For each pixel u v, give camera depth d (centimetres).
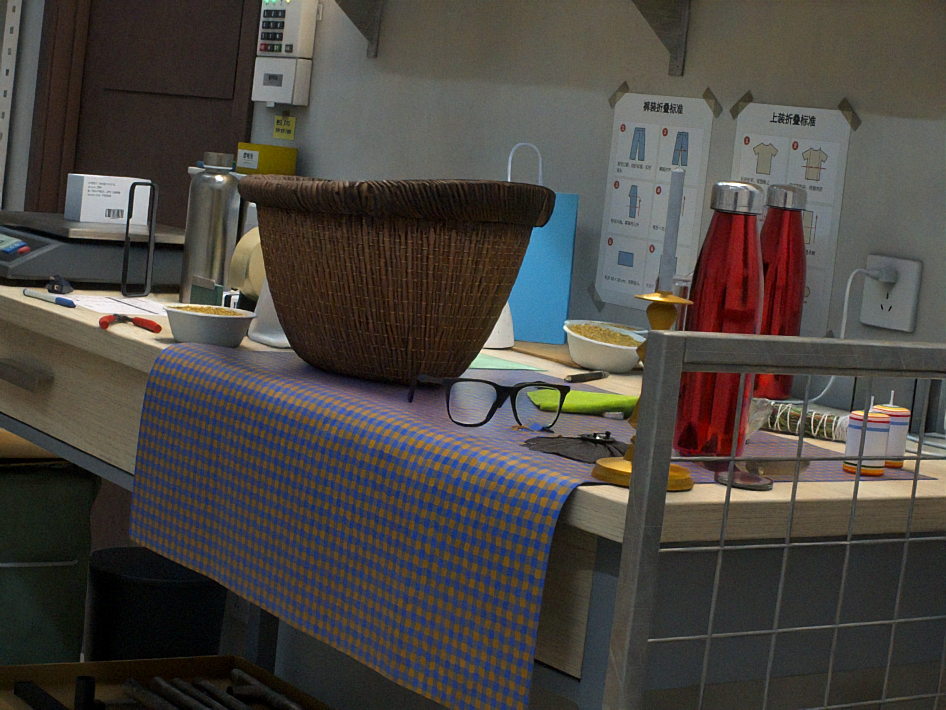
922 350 169.6
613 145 288.4
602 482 173.3
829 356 163.5
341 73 349.9
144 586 353.5
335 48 351.8
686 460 157.9
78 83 455.8
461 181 212.2
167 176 419.4
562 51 298.7
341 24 350.3
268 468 210.2
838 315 251.2
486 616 177.3
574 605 176.6
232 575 216.1
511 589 174.6
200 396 223.8
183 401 226.8
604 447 186.7
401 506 189.1
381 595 191.1
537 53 303.7
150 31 427.5
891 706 241.8
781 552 181.6
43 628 340.3
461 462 183.7
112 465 255.0
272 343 247.5
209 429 221.2
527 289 284.5
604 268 289.5
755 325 190.6
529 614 172.5
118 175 439.1
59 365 268.1
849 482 189.5
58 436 267.8
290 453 206.8
